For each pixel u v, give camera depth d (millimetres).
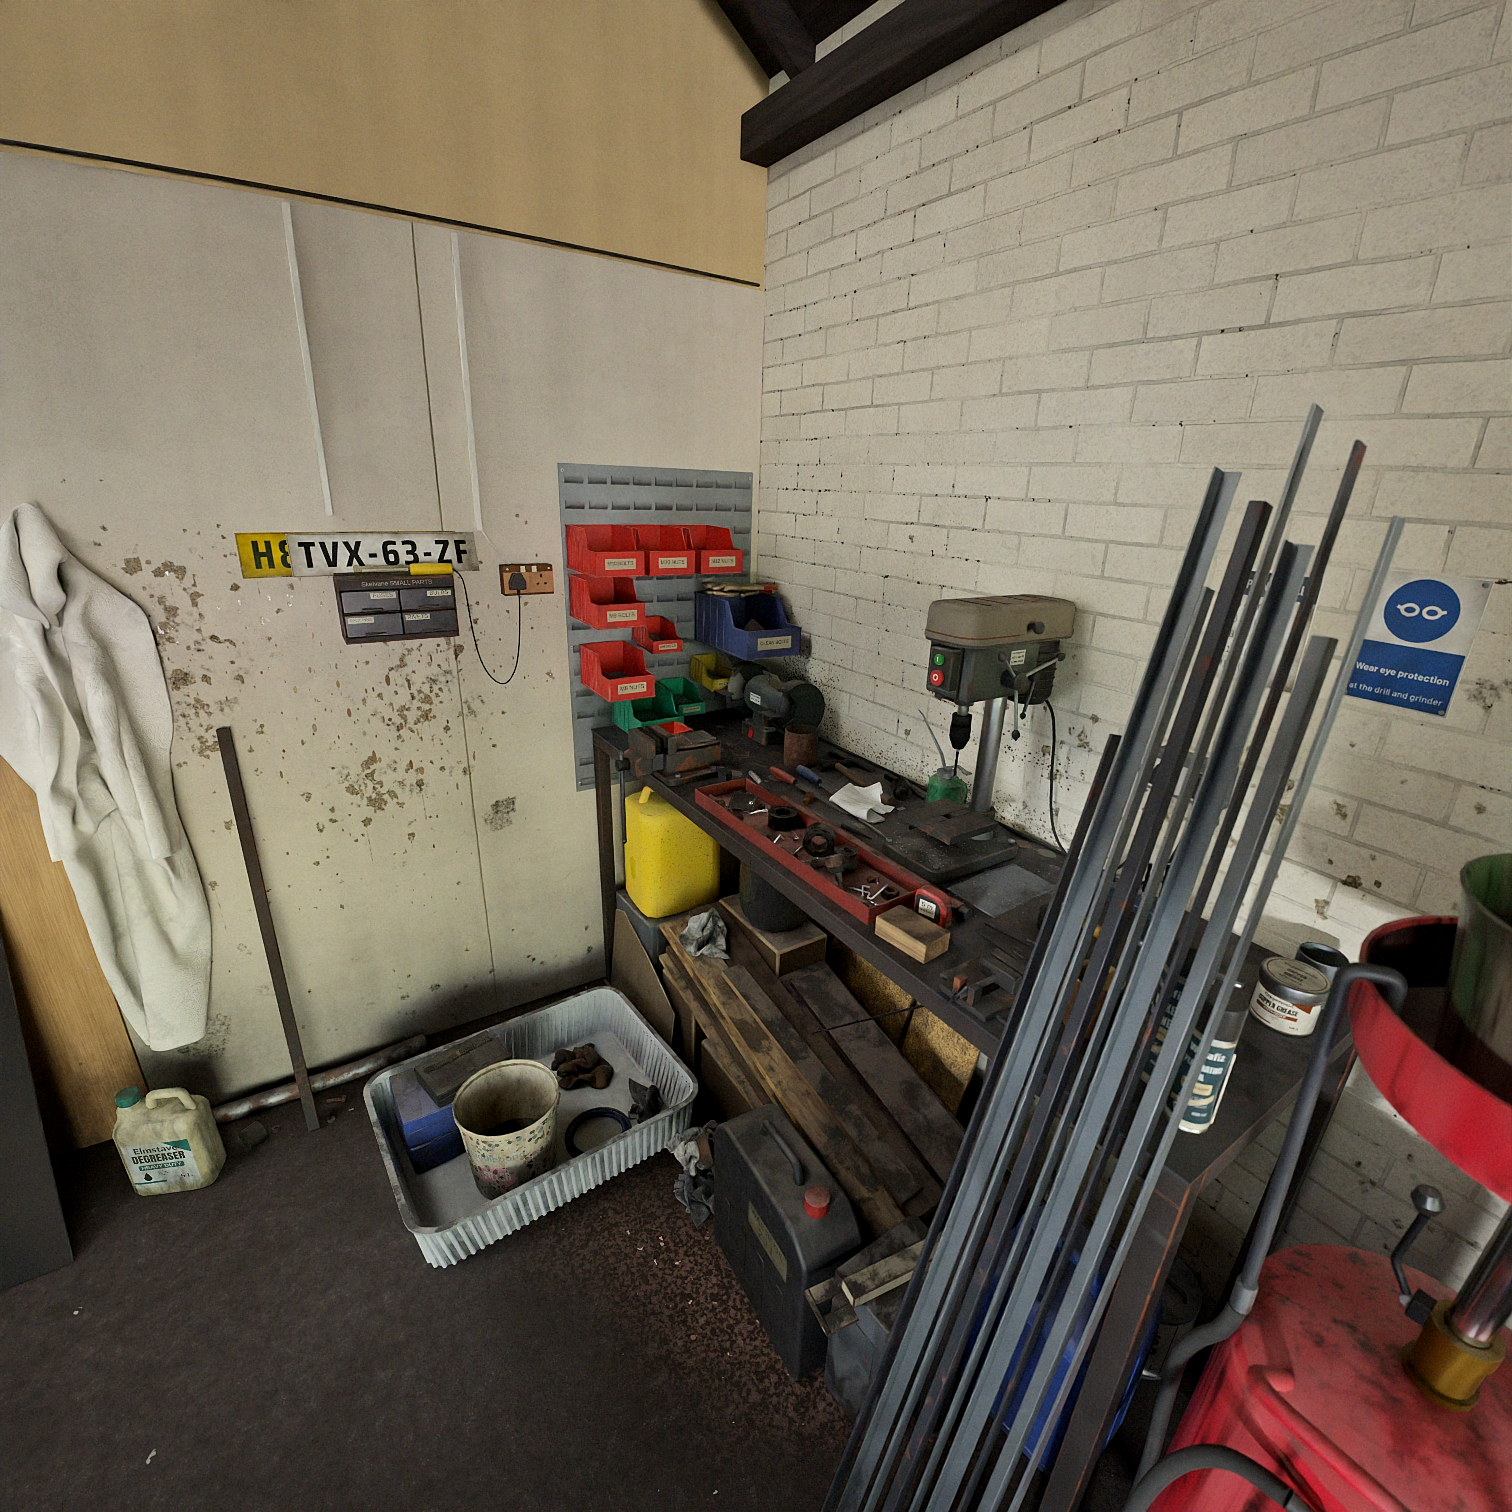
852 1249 1462
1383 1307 861
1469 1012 646
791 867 1580
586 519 2221
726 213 2177
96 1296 1615
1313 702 762
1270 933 1363
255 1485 1317
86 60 1376
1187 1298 1516
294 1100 2187
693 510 2407
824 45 1915
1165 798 907
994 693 1500
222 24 1467
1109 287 1409
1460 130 959
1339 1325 842
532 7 1752
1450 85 957
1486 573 1026
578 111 1881
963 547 1826
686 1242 1828
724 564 2257
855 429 2076
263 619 1842
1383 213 1047
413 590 1906
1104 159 1370
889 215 1836
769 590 2496
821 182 2017
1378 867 1200
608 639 2383
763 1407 1491
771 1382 1536
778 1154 1589
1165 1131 878
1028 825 1802
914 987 1265
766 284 2299
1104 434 1472
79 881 1647
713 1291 1715
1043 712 1710
